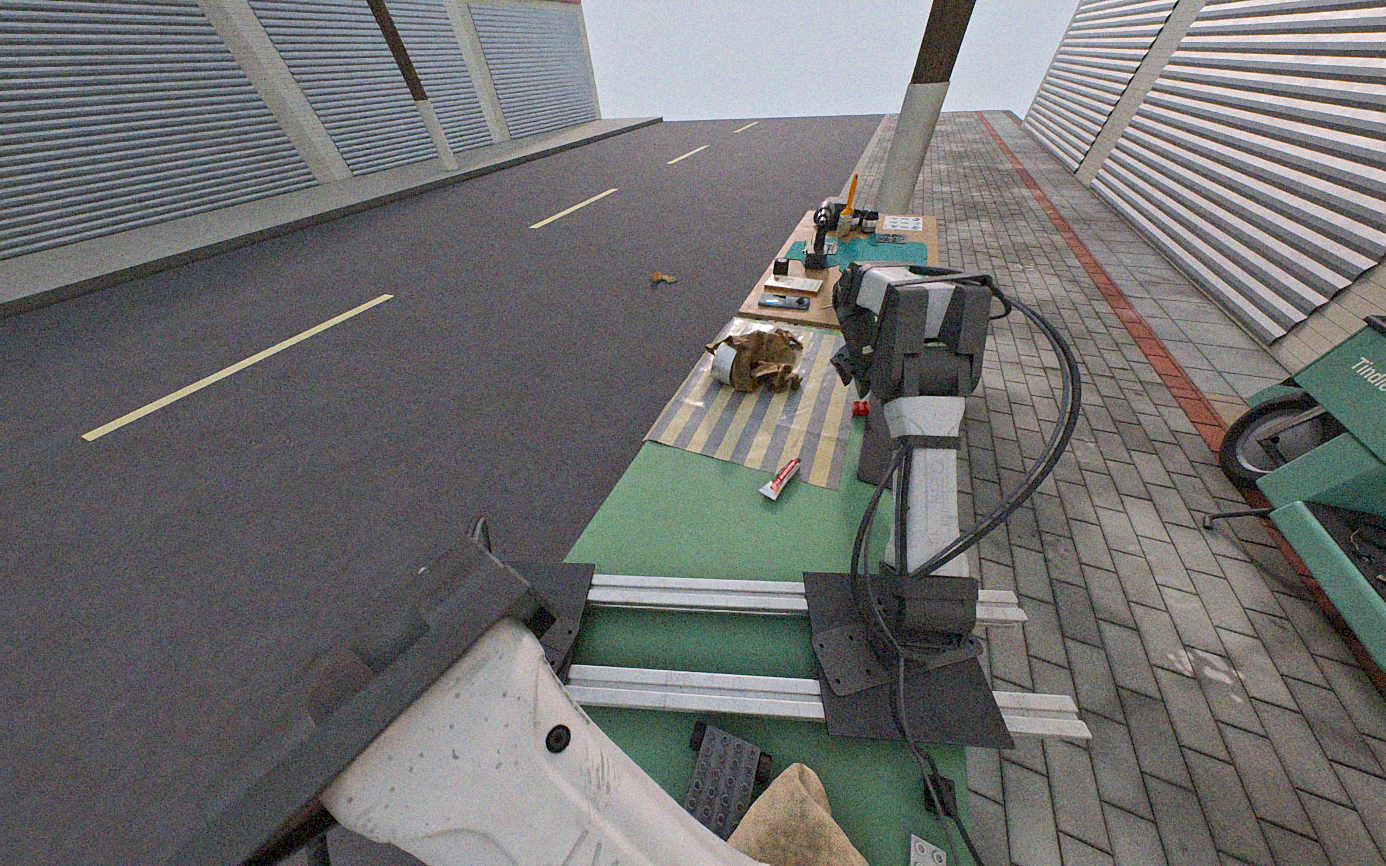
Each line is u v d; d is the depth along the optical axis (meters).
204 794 0.099
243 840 0.090
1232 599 1.184
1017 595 1.236
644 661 0.515
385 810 0.107
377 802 0.107
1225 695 1.018
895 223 1.713
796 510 0.670
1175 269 2.789
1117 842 0.847
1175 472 1.530
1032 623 1.170
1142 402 1.824
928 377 0.394
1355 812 0.856
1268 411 1.410
